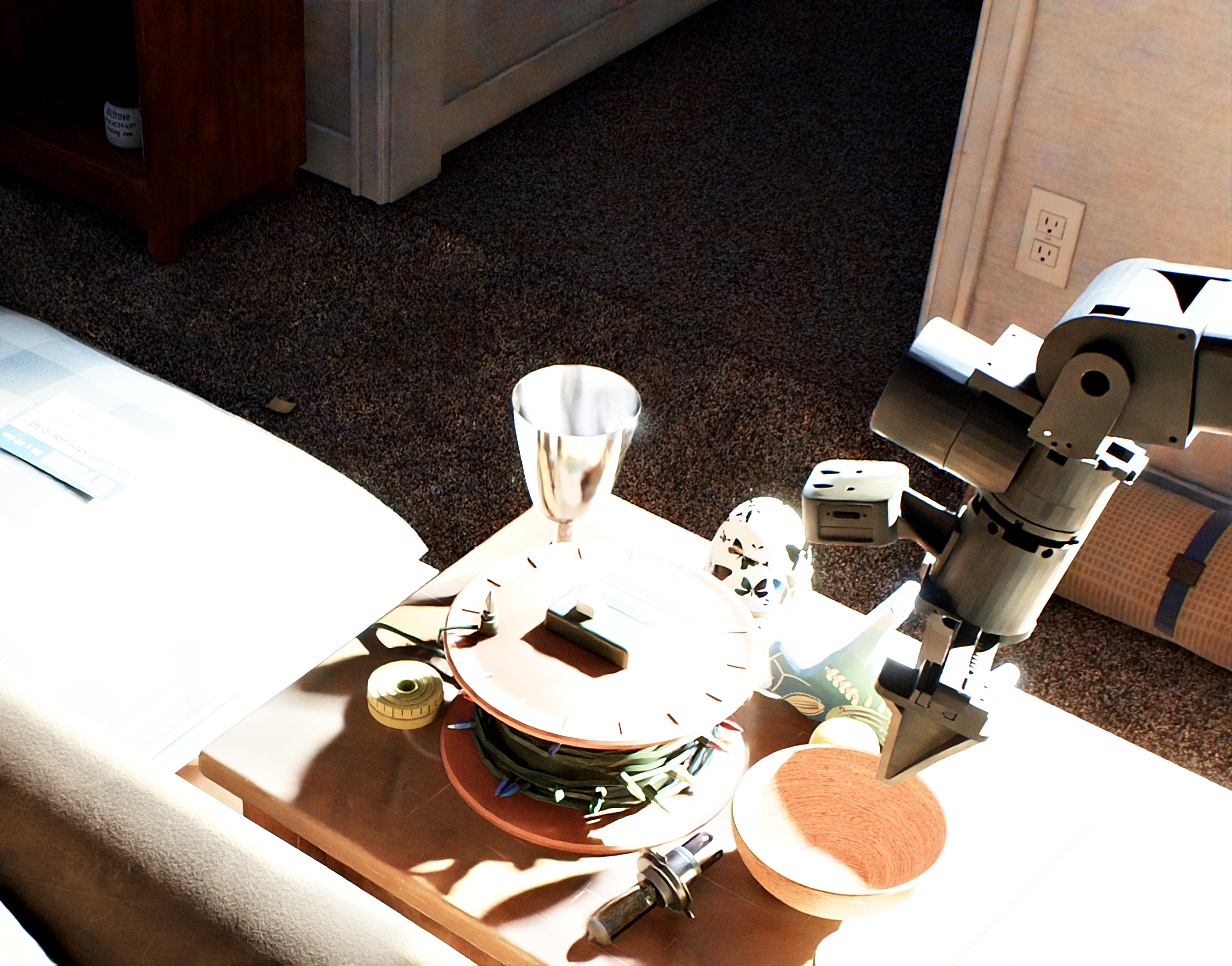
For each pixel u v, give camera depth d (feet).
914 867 3.937
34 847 3.875
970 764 4.256
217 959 3.665
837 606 4.619
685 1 12.447
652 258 10.543
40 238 10.682
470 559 4.735
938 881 4.021
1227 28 7.661
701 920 3.946
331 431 9.458
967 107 8.435
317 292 10.320
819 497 3.505
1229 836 4.111
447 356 9.901
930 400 3.351
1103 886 3.499
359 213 10.894
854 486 3.522
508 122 11.588
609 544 4.304
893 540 3.507
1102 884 3.503
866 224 10.795
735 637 4.100
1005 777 4.229
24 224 10.778
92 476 5.363
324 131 10.932
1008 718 4.357
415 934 3.585
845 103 11.766
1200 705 8.163
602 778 4.083
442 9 10.553
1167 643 8.438
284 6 10.238
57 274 10.446
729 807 4.164
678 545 4.774
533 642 4.079
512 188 11.053
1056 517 3.347
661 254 10.571
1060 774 4.236
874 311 10.190
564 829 4.093
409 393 9.683
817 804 4.070
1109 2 7.898
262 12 10.139
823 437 9.447
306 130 11.014
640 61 12.136
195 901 3.710
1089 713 8.129
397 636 4.540
